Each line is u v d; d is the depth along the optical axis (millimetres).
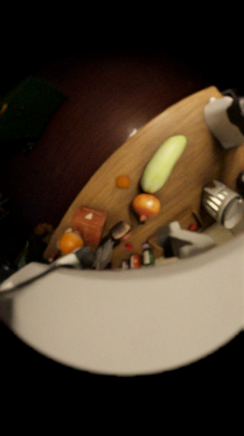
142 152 240
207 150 212
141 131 210
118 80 482
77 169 1075
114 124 813
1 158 818
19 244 2009
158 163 204
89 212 305
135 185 288
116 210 334
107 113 741
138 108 703
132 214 340
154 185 228
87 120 775
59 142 887
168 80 420
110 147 949
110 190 299
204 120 162
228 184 255
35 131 630
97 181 286
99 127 828
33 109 347
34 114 412
